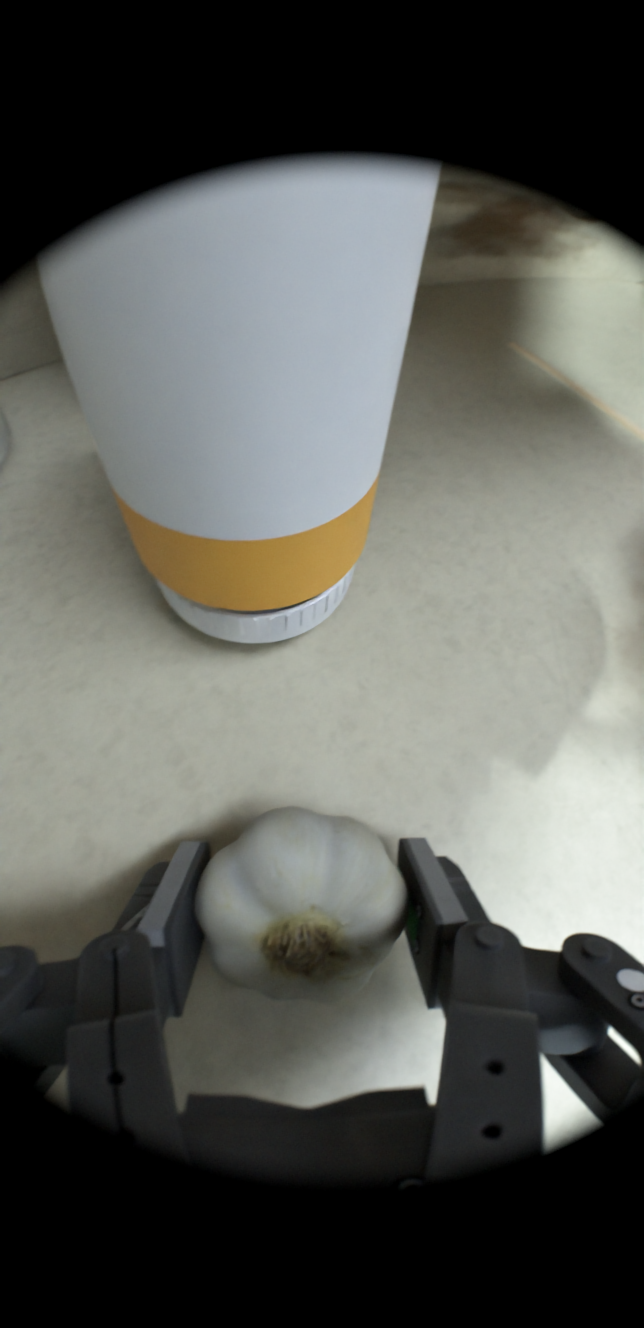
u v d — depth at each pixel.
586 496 0.219
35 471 0.191
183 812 0.132
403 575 0.182
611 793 0.148
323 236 0.051
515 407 0.250
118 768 0.136
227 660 0.157
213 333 0.058
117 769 0.136
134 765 0.137
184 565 0.105
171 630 0.160
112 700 0.146
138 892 0.097
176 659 0.155
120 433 0.076
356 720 0.151
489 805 0.142
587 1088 0.064
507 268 0.344
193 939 0.097
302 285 0.055
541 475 0.222
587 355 0.299
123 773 0.135
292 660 0.159
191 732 0.144
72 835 0.125
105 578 0.167
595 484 0.225
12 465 0.191
